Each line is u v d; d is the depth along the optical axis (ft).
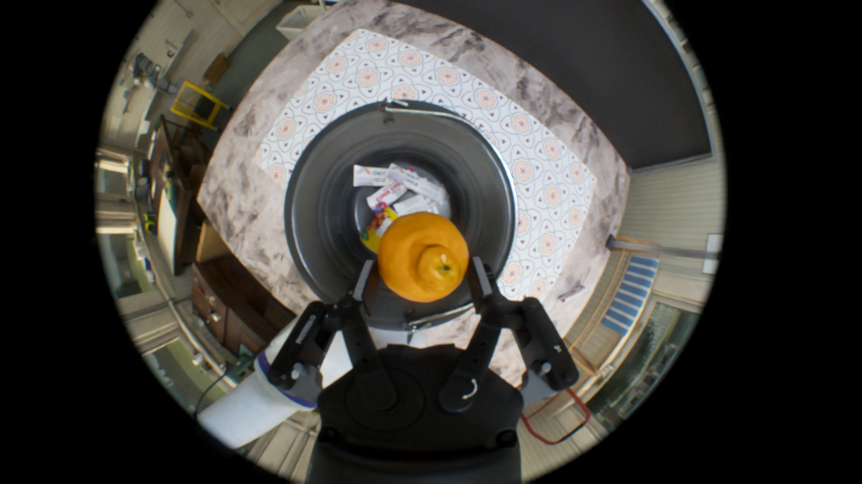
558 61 1.437
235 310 1.794
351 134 0.964
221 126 4.473
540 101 1.744
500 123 1.706
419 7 1.805
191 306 1.725
